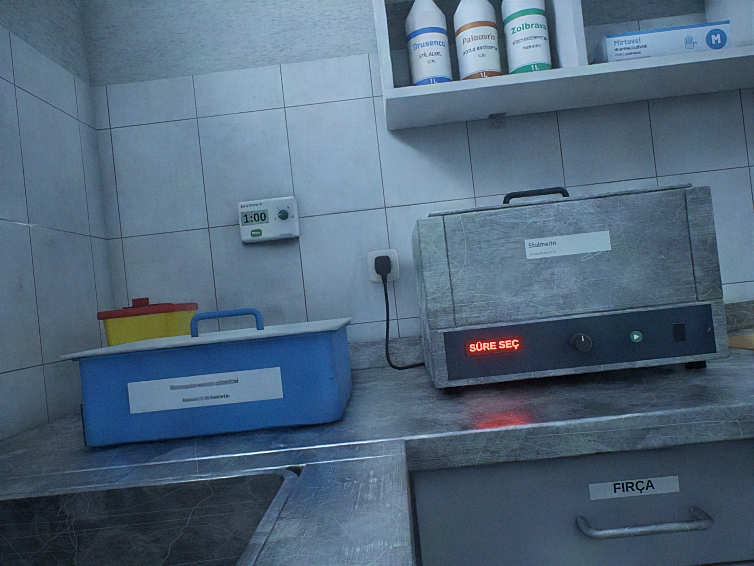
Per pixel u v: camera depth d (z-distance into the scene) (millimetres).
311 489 470
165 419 716
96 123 1257
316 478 497
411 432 623
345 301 1235
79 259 1130
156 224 1250
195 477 544
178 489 538
